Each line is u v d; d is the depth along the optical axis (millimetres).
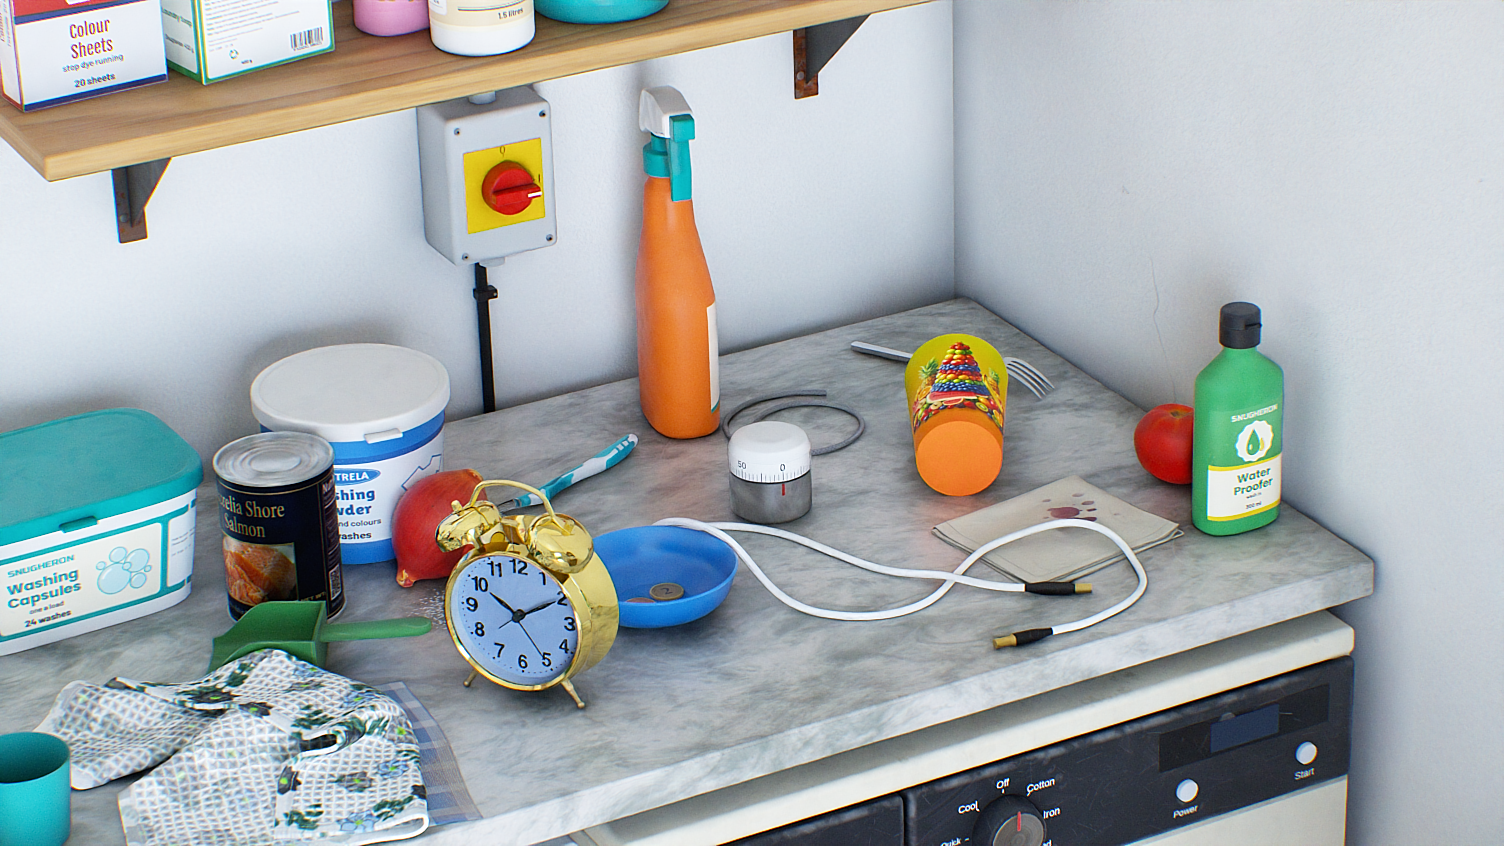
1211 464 2770
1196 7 2813
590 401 3043
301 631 2667
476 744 2549
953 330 3150
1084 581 2737
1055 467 2909
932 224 3211
